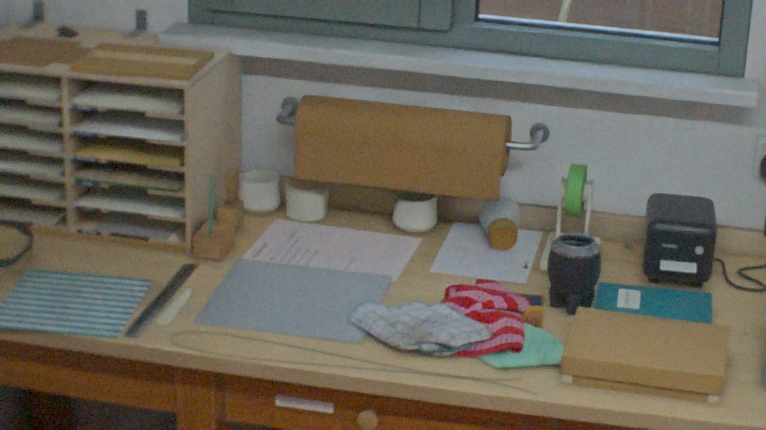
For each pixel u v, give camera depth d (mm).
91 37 2891
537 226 2955
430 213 2905
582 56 2844
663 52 2816
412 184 2821
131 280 2622
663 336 2429
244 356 2386
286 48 2832
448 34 2871
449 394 2335
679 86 2737
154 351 2396
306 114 2822
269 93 2971
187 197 2712
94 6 2967
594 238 2883
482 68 2784
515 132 2917
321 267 2731
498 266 2784
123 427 3304
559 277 2579
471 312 2512
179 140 2677
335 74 2935
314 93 2956
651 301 2621
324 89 2950
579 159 2915
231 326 2482
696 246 2699
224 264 2717
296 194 2915
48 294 2545
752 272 2826
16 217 2786
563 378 2362
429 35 2878
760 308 2675
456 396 2334
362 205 3000
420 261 2786
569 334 2417
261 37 2876
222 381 2437
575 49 2841
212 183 2702
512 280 2729
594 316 2486
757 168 2854
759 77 2803
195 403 2453
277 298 2589
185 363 2394
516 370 2401
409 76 2912
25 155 2820
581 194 2738
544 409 2317
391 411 2402
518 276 2747
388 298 2626
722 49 2796
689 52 2808
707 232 2690
